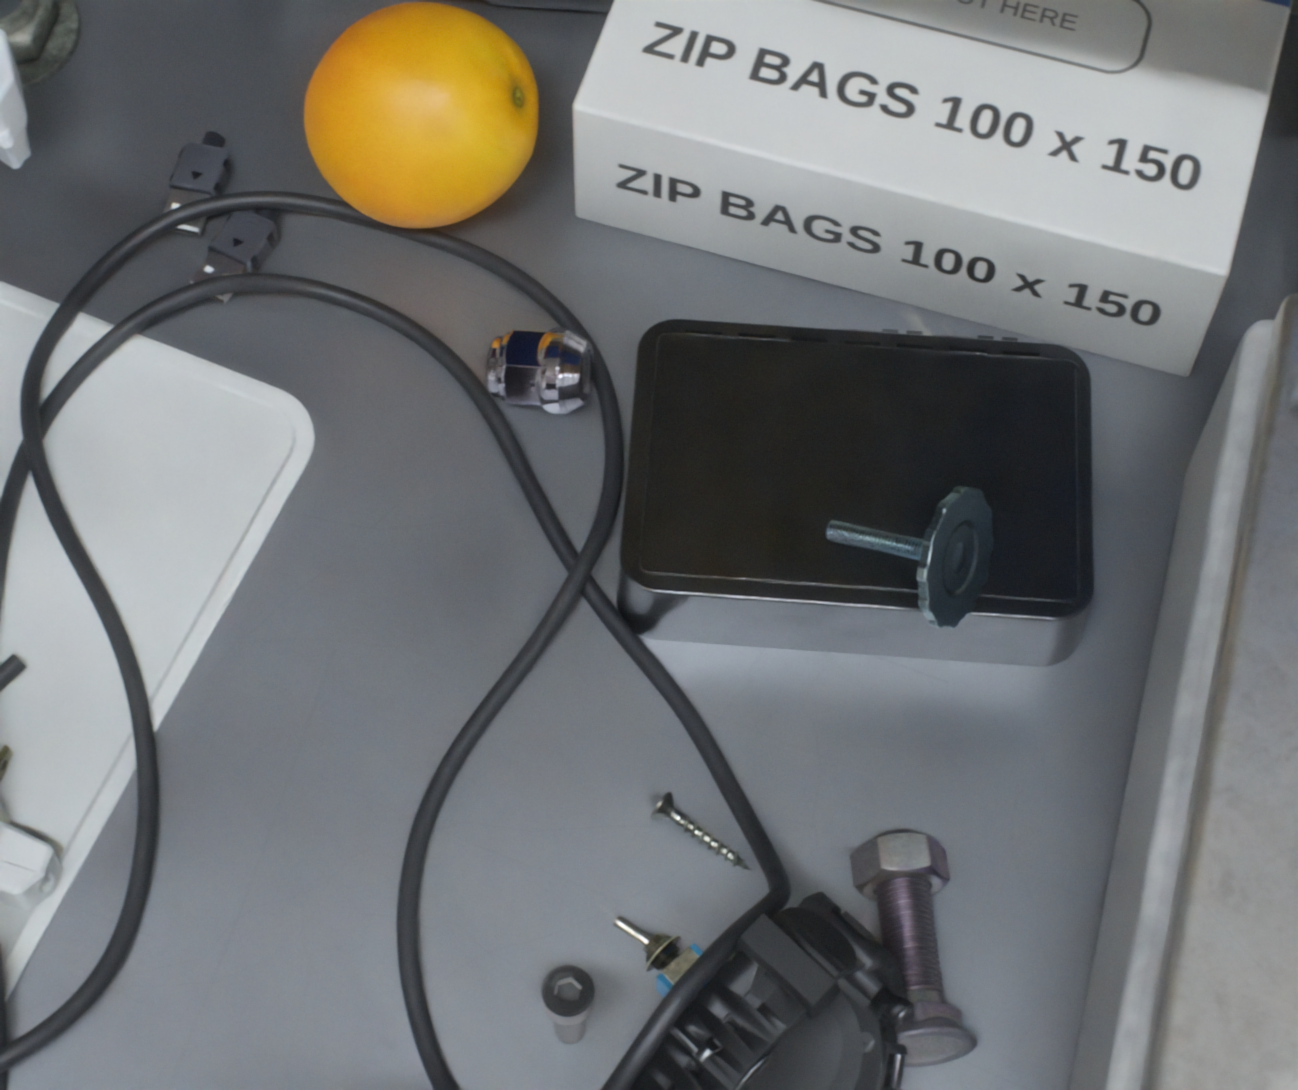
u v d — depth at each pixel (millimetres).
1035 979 644
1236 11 723
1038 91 709
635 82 708
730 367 696
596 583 690
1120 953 573
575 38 784
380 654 684
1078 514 677
